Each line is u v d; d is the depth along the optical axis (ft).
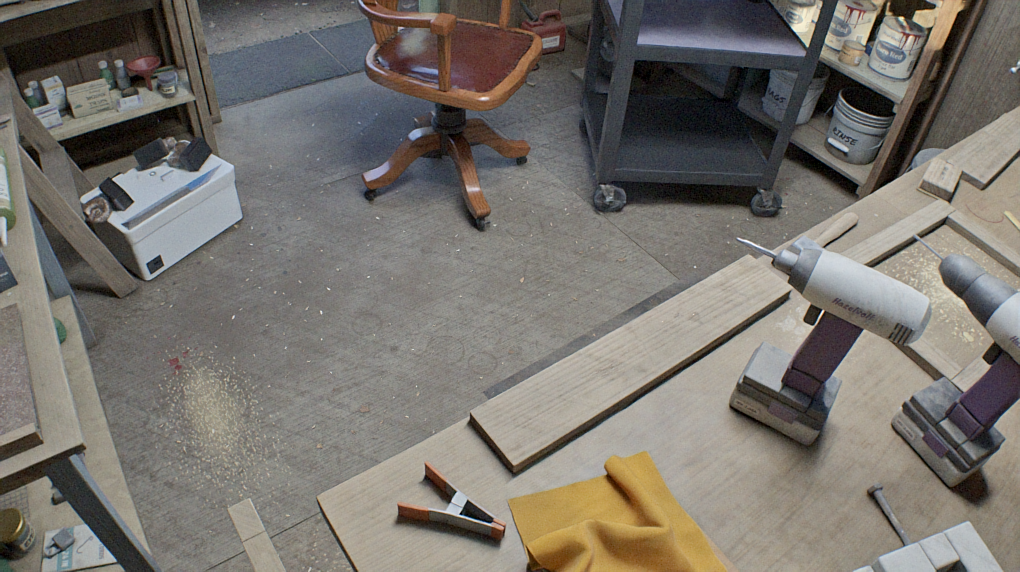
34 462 2.820
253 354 6.463
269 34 11.544
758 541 2.390
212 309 6.840
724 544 2.376
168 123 9.093
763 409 2.718
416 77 6.969
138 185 7.087
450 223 8.094
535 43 7.732
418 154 8.113
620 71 7.111
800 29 8.777
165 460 5.543
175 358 6.340
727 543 2.380
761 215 8.600
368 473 2.497
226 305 6.895
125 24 8.072
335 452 5.763
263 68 10.599
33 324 3.400
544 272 7.590
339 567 5.027
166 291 6.971
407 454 2.569
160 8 7.971
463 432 2.660
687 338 3.018
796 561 2.336
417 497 2.441
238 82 10.239
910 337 2.188
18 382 3.051
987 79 7.726
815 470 2.622
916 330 2.169
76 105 7.347
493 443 2.583
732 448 2.681
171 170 7.224
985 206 4.097
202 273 7.204
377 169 8.162
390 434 5.941
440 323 6.936
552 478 2.538
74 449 2.920
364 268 7.440
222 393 6.103
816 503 2.513
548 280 7.490
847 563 2.333
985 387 2.387
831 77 9.566
